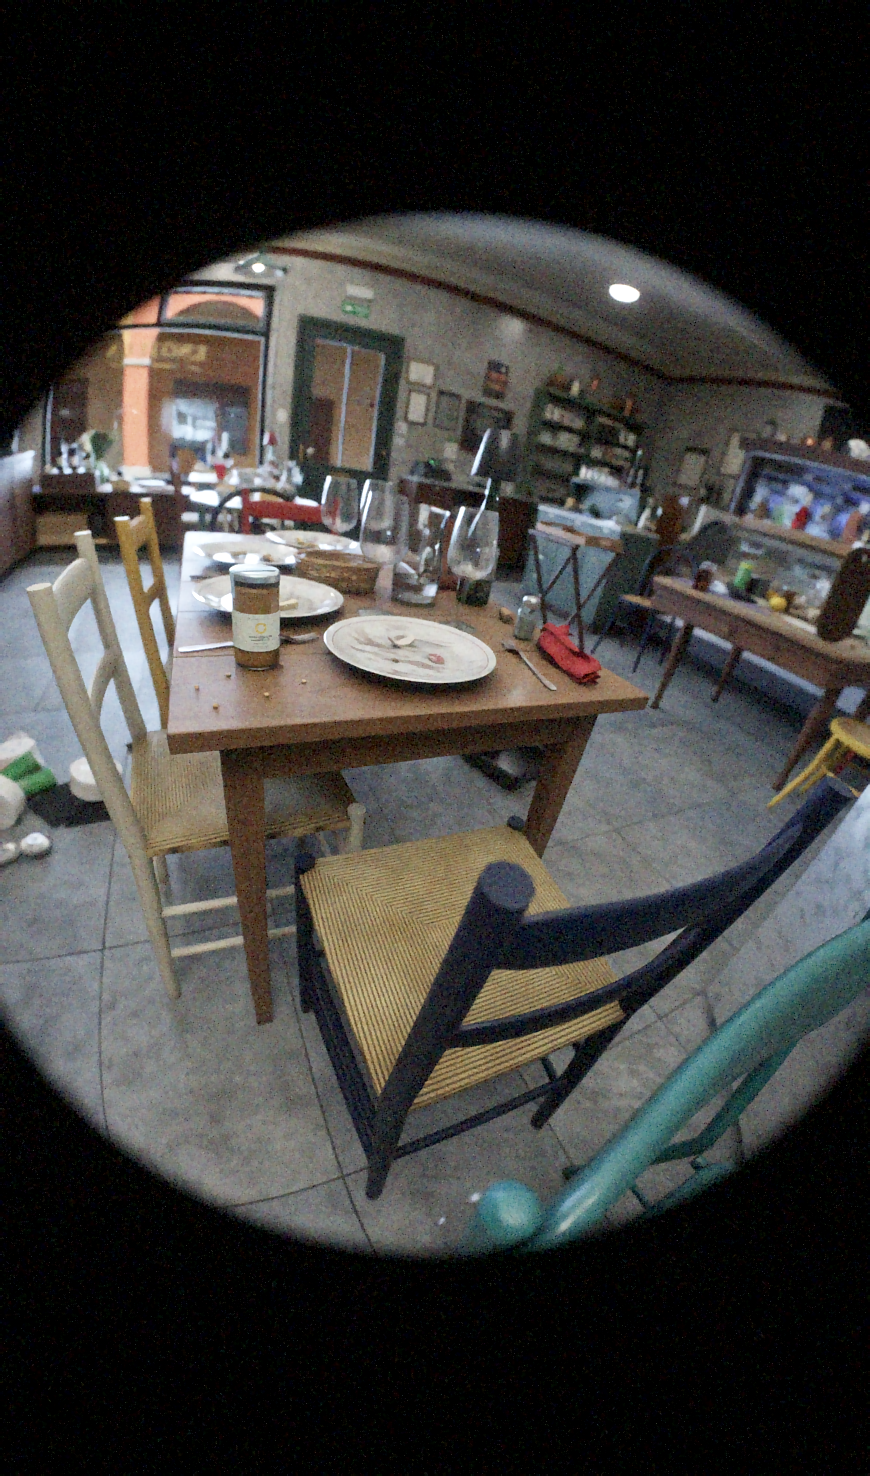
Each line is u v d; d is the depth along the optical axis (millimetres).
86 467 3511
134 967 939
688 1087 184
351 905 667
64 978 873
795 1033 307
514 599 4598
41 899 1016
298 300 3862
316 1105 789
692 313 4071
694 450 5807
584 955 287
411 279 4111
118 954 955
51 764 1432
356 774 1692
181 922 1062
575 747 838
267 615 569
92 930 986
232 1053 838
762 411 4883
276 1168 681
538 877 776
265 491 1738
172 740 457
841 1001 319
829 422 4176
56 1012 805
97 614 769
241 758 558
